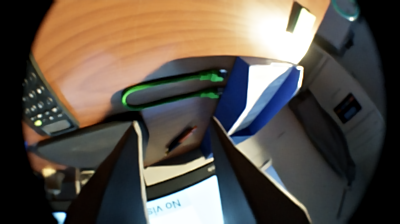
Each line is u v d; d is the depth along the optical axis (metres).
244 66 0.136
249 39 0.129
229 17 0.095
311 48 0.747
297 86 0.259
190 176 0.158
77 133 0.091
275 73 0.217
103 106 0.102
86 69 0.065
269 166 0.433
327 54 0.616
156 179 0.318
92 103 0.090
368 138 0.317
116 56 0.076
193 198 0.140
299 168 0.422
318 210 0.259
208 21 0.091
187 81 0.141
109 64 0.077
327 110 0.739
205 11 0.082
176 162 0.373
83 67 0.062
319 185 0.355
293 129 0.592
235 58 0.146
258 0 0.085
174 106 0.167
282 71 0.227
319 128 0.508
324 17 0.411
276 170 0.408
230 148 0.053
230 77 0.166
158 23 0.074
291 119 0.649
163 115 0.171
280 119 0.623
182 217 0.119
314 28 0.159
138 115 0.139
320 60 0.702
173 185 0.144
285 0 0.090
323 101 0.768
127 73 0.093
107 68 0.078
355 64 0.480
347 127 0.541
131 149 0.058
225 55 0.135
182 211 0.125
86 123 0.101
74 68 0.056
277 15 0.109
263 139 0.506
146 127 0.163
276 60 0.182
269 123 0.582
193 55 0.116
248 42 0.132
